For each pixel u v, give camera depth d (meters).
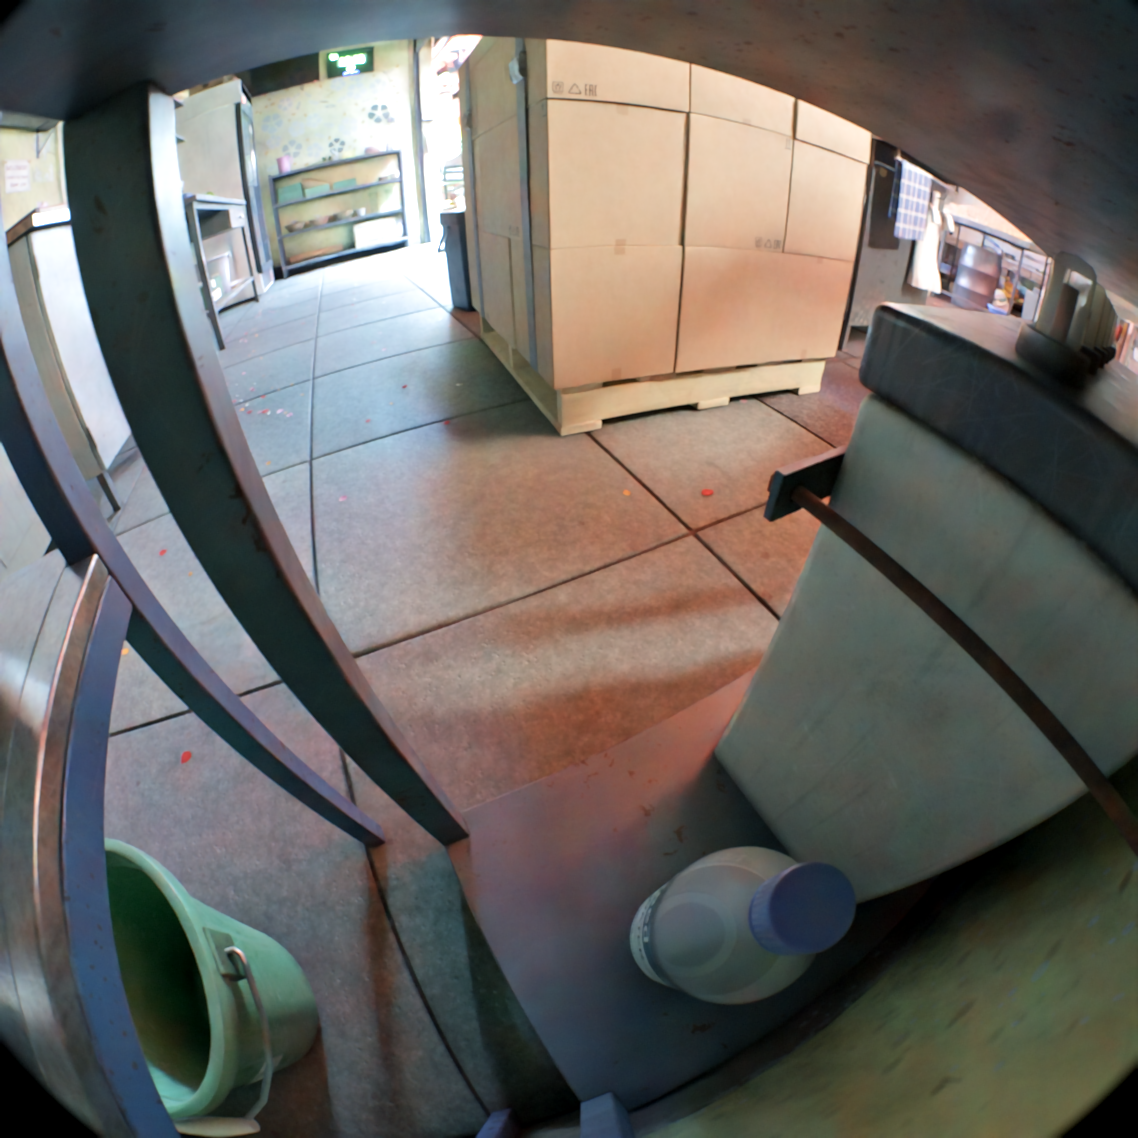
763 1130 0.078
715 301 0.853
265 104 2.459
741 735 0.327
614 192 0.659
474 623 0.594
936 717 0.164
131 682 0.472
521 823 0.339
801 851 0.284
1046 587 0.109
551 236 0.675
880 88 0.081
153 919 0.199
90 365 0.668
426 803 0.259
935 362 0.128
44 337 0.485
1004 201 0.165
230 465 0.102
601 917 0.279
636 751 0.389
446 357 1.336
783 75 0.097
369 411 1.074
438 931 0.314
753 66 0.094
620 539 0.714
